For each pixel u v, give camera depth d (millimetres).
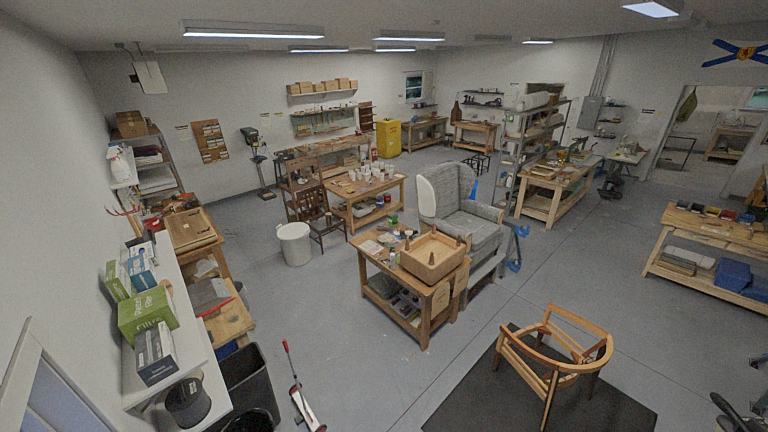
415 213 5367
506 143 8309
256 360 2183
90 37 2804
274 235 4872
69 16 1819
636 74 5755
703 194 5565
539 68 7035
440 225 2991
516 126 7916
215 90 5419
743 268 3087
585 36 6168
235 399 1871
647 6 1905
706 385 2405
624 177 5797
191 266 3512
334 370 2663
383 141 8253
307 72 6485
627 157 5487
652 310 3125
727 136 7236
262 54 5755
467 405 2340
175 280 1595
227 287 2466
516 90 7617
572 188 5313
